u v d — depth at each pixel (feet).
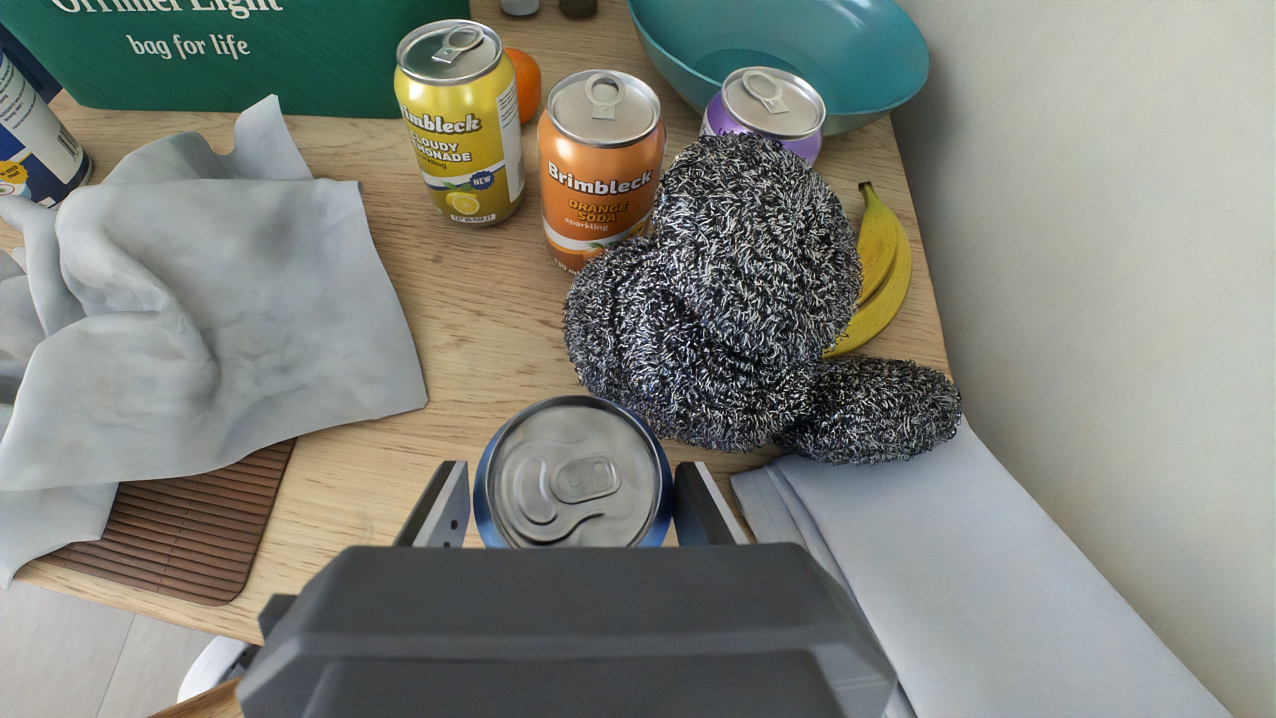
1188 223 0.646
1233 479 0.548
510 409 0.931
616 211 0.855
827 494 0.746
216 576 0.742
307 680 0.244
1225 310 0.584
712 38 1.479
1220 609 0.535
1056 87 0.925
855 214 1.235
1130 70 0.754
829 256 0.646
